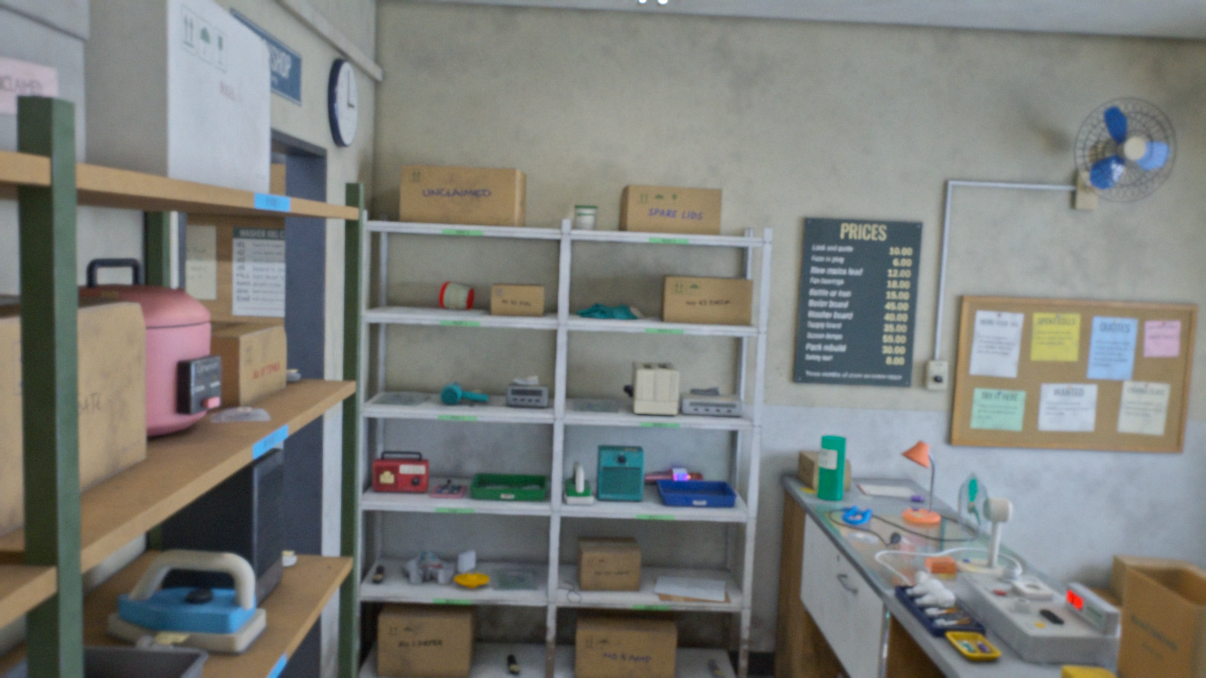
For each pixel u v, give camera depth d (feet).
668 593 12.046
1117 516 13.228
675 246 12.693
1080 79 12.616
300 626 5.031
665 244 12.687
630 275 12.715
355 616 6.276
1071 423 13.015
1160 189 12.790
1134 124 12.694
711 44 12.444
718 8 12.045
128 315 3.588
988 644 7.388
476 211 11.384
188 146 3.670
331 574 5.818
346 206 5.942
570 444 12.922
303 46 9.161
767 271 11.442
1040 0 11.066
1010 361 12.907
